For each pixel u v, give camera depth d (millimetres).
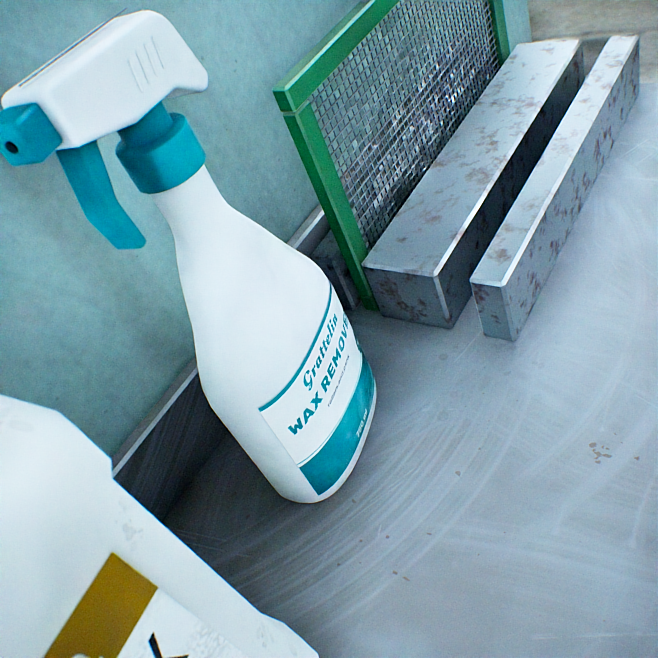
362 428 389
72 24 320
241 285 294
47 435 167
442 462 372
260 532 381
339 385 360
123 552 186
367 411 396
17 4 297
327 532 366
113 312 370
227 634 233
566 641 288
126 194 363
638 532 309
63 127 214
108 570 181
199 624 217
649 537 306
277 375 312
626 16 2355
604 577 301
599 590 298
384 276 431
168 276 398
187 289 299
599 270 432
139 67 241
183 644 211
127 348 383
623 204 468
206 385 316
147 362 397
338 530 364
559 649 287
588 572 305
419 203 460
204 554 383
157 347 401
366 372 399
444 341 435
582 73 562
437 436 385
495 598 311
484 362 412
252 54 421
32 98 209
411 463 378
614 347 386
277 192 465
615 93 494
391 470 380
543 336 410
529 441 362
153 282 389
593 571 304
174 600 205
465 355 421
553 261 445
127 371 386
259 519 387
